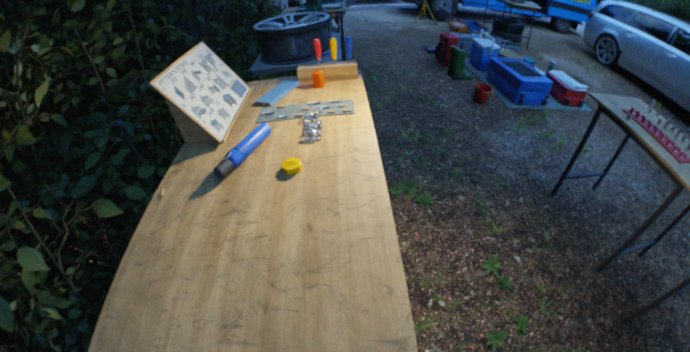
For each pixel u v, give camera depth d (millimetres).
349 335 442
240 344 430
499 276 1247
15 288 536
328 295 499
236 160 763
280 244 588
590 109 2477
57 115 830
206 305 484
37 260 407
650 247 1083
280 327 455
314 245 583
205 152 860
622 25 3101
